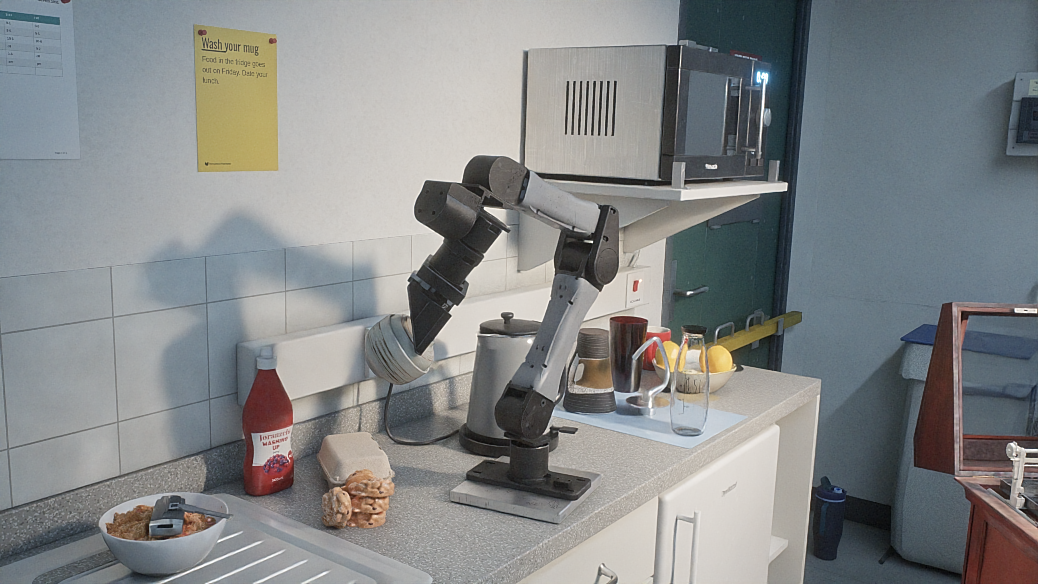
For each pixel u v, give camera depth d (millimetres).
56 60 1179
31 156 1169
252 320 1474
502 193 1300
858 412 3601
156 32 1286
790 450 2266
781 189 2147
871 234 3489
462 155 1848
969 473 1981
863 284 3529
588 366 1866
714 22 2743
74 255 1232
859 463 3623
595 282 1458
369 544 1267
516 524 1346
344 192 1606
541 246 1990
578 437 1739
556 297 1460
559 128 1932
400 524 1334
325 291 1591
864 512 3630
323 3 1515
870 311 3526
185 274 1364
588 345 1855
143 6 1265
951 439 2000
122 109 1260
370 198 1658
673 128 1780
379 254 1685
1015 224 3201
